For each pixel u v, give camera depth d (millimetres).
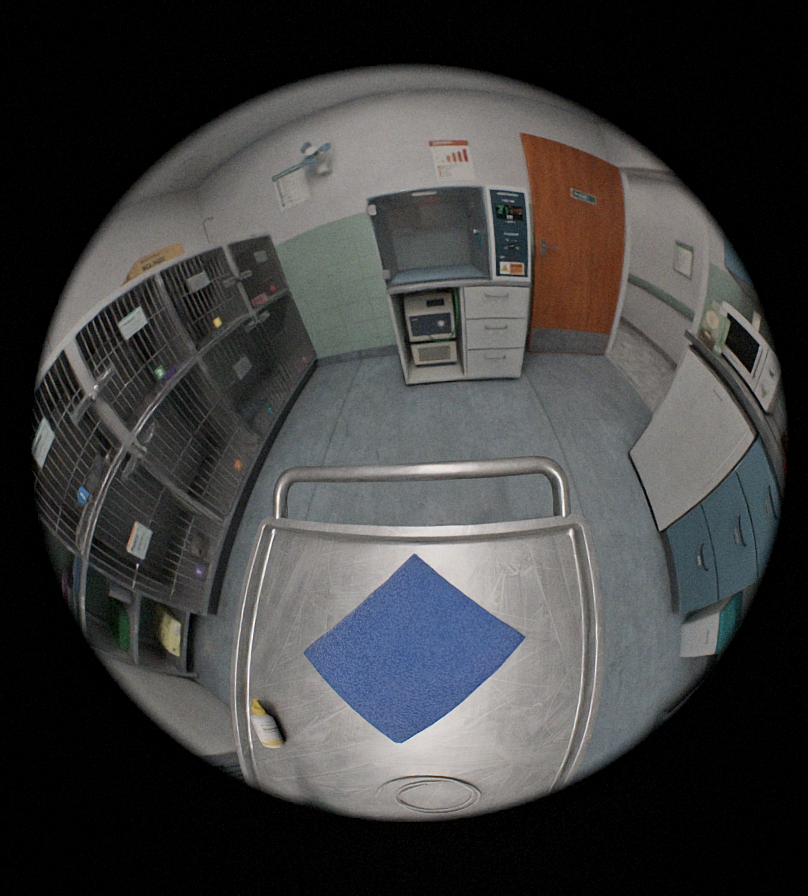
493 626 167
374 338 2100
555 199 781
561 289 1374
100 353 388
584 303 1409
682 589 360
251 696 117
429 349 1719
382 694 132
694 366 413
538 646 148
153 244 463
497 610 186
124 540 571
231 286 1053
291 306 1768
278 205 998
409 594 203
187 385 998
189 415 1216
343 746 83
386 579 229
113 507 542
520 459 244
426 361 1806
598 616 134
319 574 240
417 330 1598
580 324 1574
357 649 168
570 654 129
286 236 1257
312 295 1738
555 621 160
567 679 109
